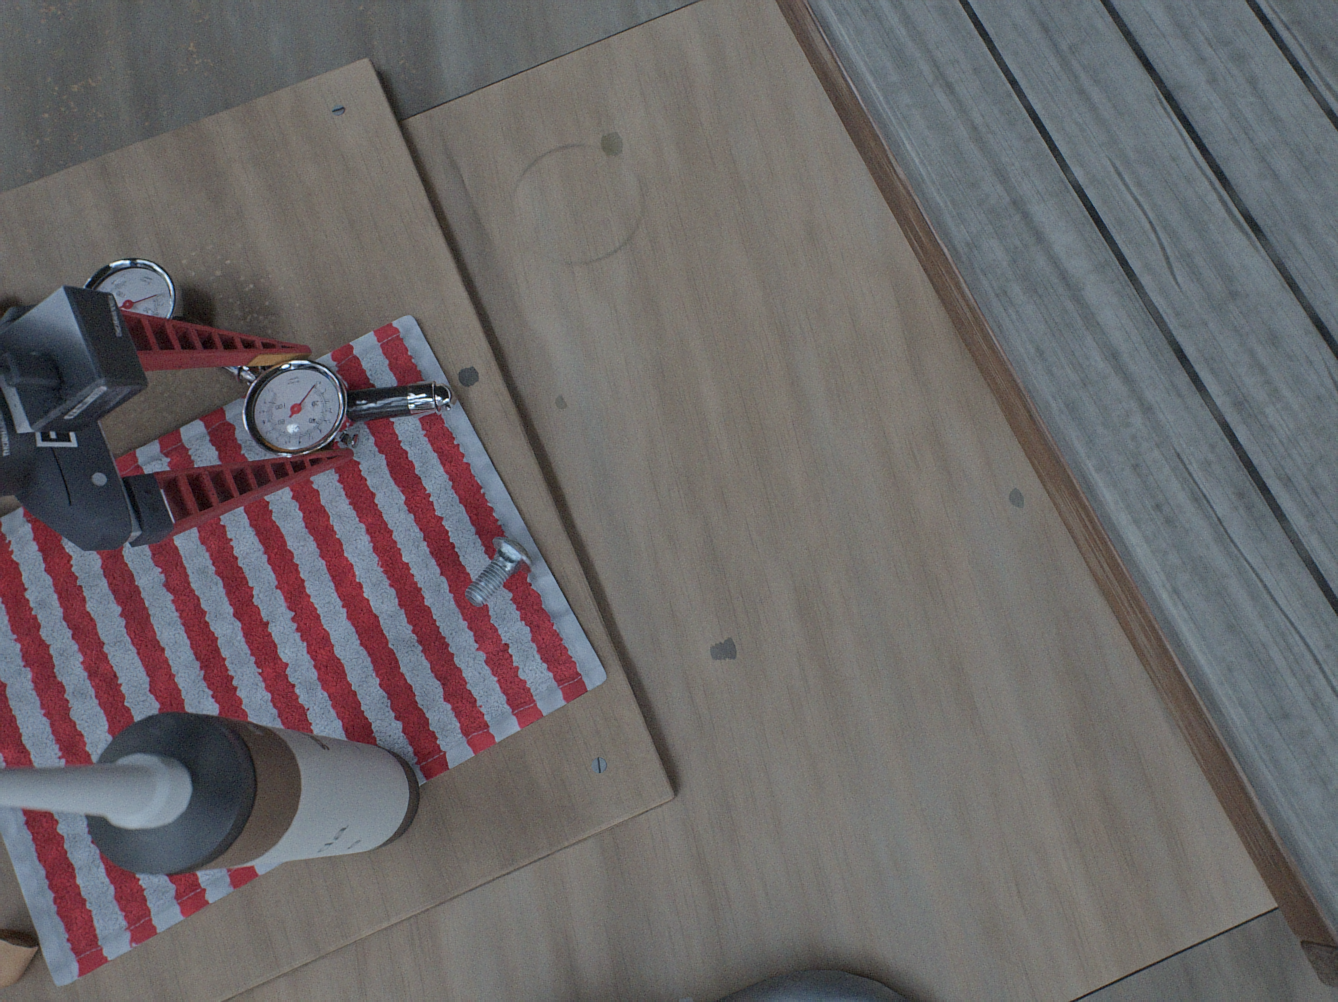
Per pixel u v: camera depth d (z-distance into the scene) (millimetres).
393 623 571
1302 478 485
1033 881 545
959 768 561
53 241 648
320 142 660
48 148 692
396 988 550
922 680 573
